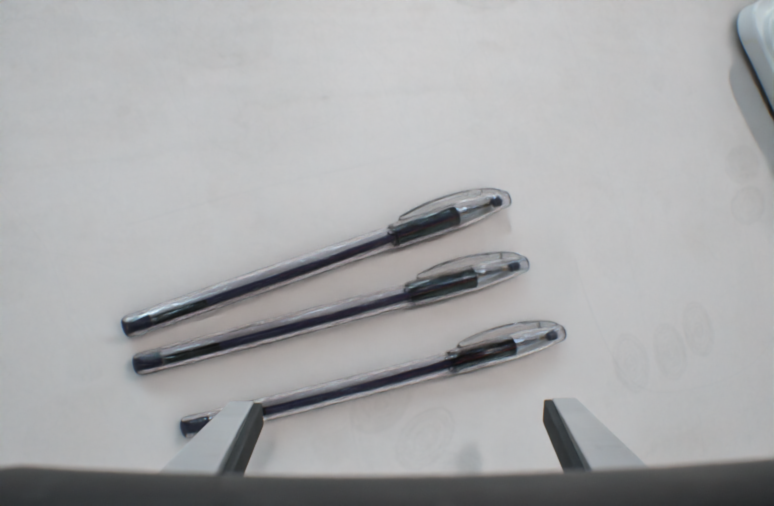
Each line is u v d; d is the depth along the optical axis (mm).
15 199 199
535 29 277
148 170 216
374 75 248
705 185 306
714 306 302
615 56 292
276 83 234
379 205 245
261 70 232
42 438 196
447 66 260
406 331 244
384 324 241
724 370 301
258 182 229
